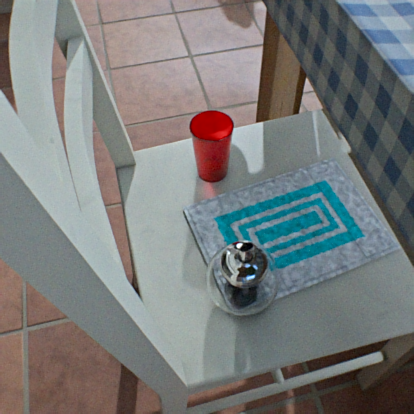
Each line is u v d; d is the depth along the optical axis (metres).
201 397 0.939
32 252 0.211
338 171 0.712
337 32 0.487
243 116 1.445
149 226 0.657
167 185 0.702
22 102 0.290
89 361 0.985
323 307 0.580
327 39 0.521
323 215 0.662
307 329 0.563
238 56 1.635
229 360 0.541
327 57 0.532
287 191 0.689
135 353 0.368
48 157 0.261
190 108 1.469
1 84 1.553
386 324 0.565
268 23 0.823
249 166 0.724
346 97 0.506
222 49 1.661
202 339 0.557
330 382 0.954
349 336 0.557
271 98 0.911
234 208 0.670
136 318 0.322
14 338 1.016
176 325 0.568
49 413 0.922
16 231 0.195
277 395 0.940
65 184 0.256
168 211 0.673
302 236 0.640
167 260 0.623
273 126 0.778
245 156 0.737
